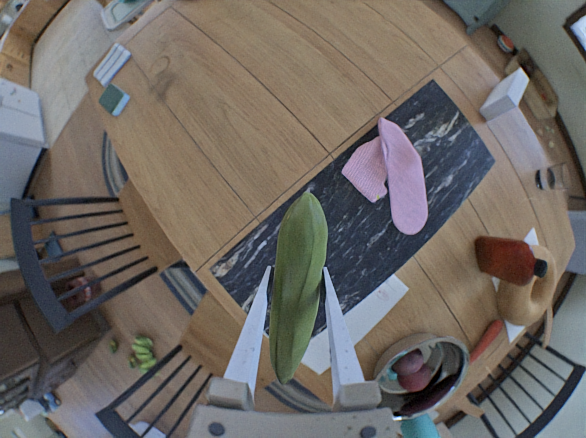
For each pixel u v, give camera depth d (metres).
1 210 1.034
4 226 0.957
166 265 0.821
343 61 0.483
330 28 0.483
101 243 0.665
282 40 0.491
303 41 0.488
